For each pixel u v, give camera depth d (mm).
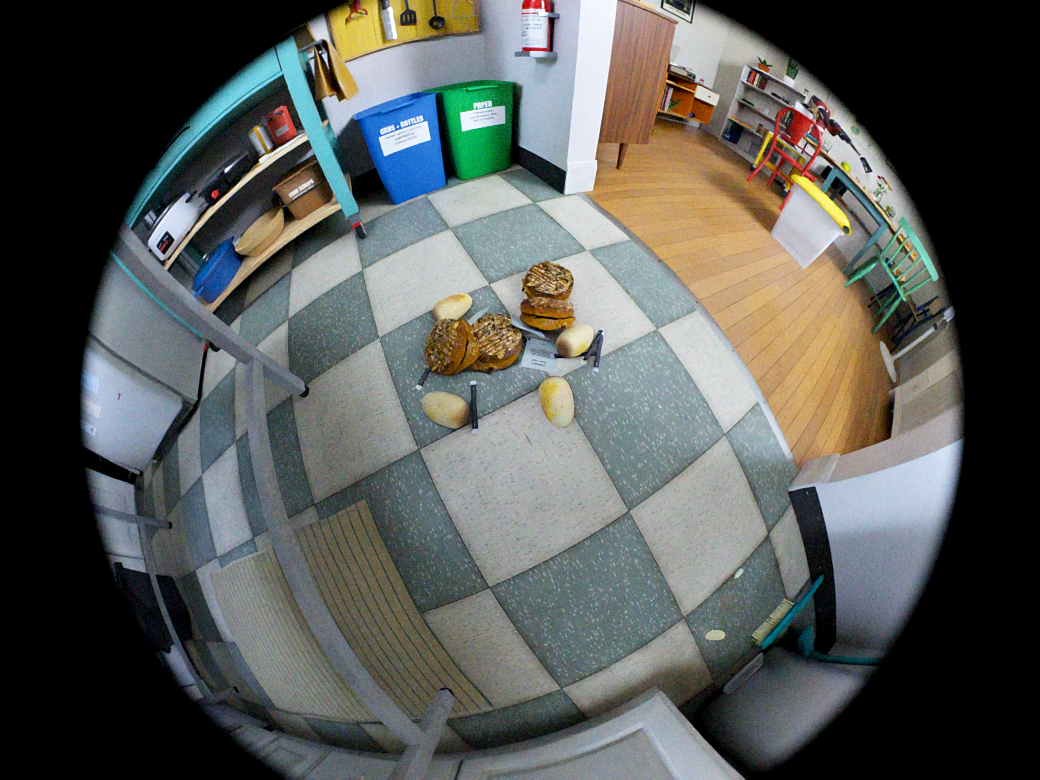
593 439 548
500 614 441
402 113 468
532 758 204
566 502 511
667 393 578
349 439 547
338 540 469
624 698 354
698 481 516
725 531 477
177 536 392
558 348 561
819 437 534
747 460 525
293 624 384
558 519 501
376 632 408
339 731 255
